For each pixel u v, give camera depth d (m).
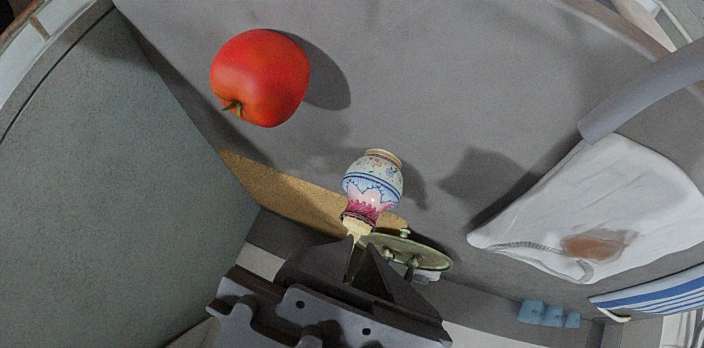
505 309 0.534
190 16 0.172
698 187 0.093
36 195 0.163
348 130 0.233
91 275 0.245
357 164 0.228
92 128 0.214
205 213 0.463
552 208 0.178
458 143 0.190
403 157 0.235
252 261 0.627
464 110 0.161
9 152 0.126
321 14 0.140
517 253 0.280
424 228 0.358
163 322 0.404
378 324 0.071
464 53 0.127
